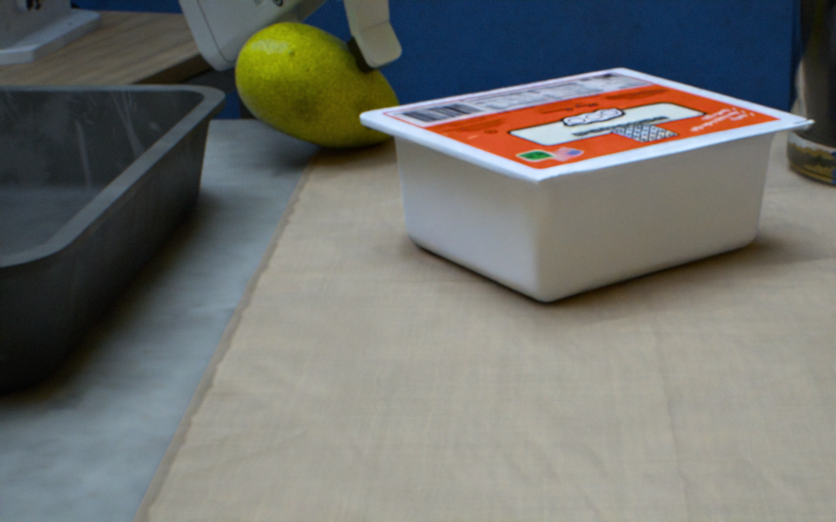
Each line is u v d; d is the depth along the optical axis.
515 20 1.422
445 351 0.513
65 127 0.660
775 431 0.460
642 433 0.457
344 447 0.447
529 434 0.456
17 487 0.423
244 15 0.744
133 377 0.494
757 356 0.513
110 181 0.665
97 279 0.521
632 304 0.554
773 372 0.501
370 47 0.695
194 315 0.545
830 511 0.415
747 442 0.453
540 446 0.449
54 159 0.664
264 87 0.687
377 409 0.471
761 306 0.556
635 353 0.513
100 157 0.663
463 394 0.482
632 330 0.532
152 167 0.545
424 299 0.557
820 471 0.436
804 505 0.418
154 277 0.581
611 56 1.437
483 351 0.514
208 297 0.561
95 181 0.665
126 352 0.513
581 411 0.471
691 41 1.433
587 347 0.518
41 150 0.663
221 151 0.745
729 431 0.460
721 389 0.488
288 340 0.521
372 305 0.551
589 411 0.471
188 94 0.652
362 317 0.541
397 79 1.443
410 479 0.429
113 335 0.527
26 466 0.435
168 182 0.593
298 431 0.456
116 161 0.663
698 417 0.468
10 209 0.647
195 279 0.579
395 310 0.547
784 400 0.481
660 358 0.508
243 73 0.690
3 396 0.479
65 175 0.665
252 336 0.524
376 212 0.652
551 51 1.435
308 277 0.576
